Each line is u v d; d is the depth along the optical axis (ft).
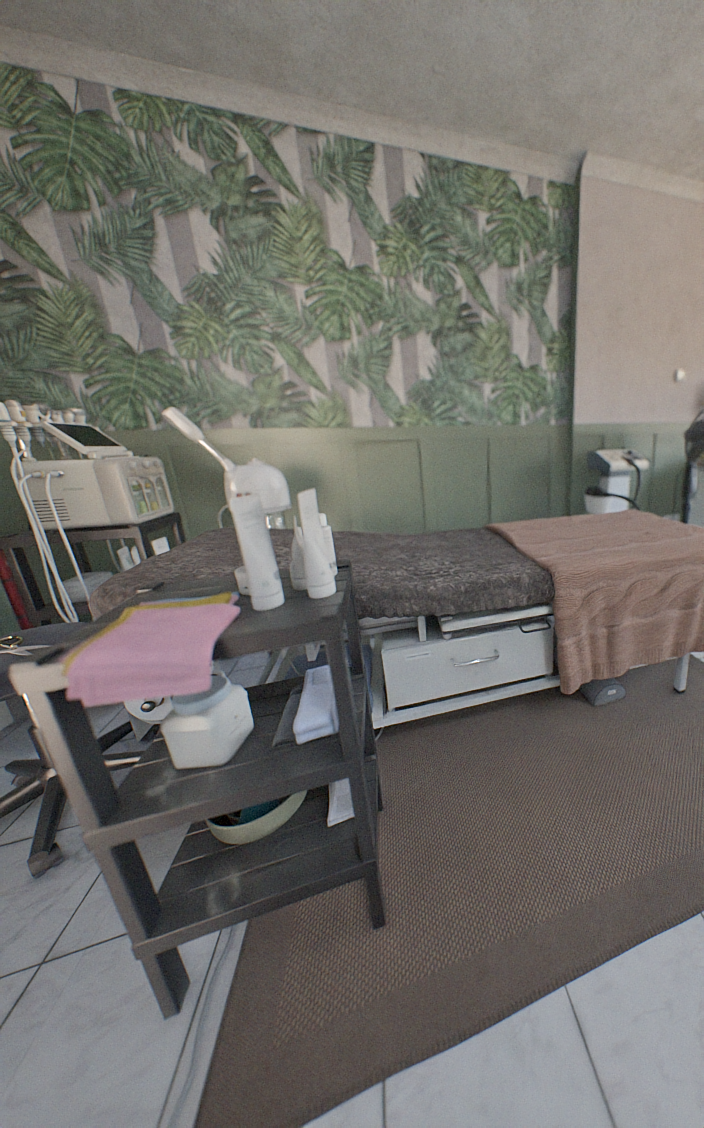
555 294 7.655
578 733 3.992
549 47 4.932
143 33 4.628
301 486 6.998
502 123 6.085
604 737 3.927
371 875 2.297
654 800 3.230
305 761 2.056
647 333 8.249
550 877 2.680
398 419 7.262
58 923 2.518
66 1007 2.134
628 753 3.717
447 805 3.238
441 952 2.304
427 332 7.050
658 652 3.899
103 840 1.728
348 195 6.159
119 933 2.457
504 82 5.393
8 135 4.859
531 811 3.163
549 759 3.677
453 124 6.077
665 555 3.746
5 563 5.720
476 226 6.881
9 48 4.653
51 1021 2.083
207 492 6.537
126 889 1.825
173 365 5.965
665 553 3.775
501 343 7.544
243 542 1.817
